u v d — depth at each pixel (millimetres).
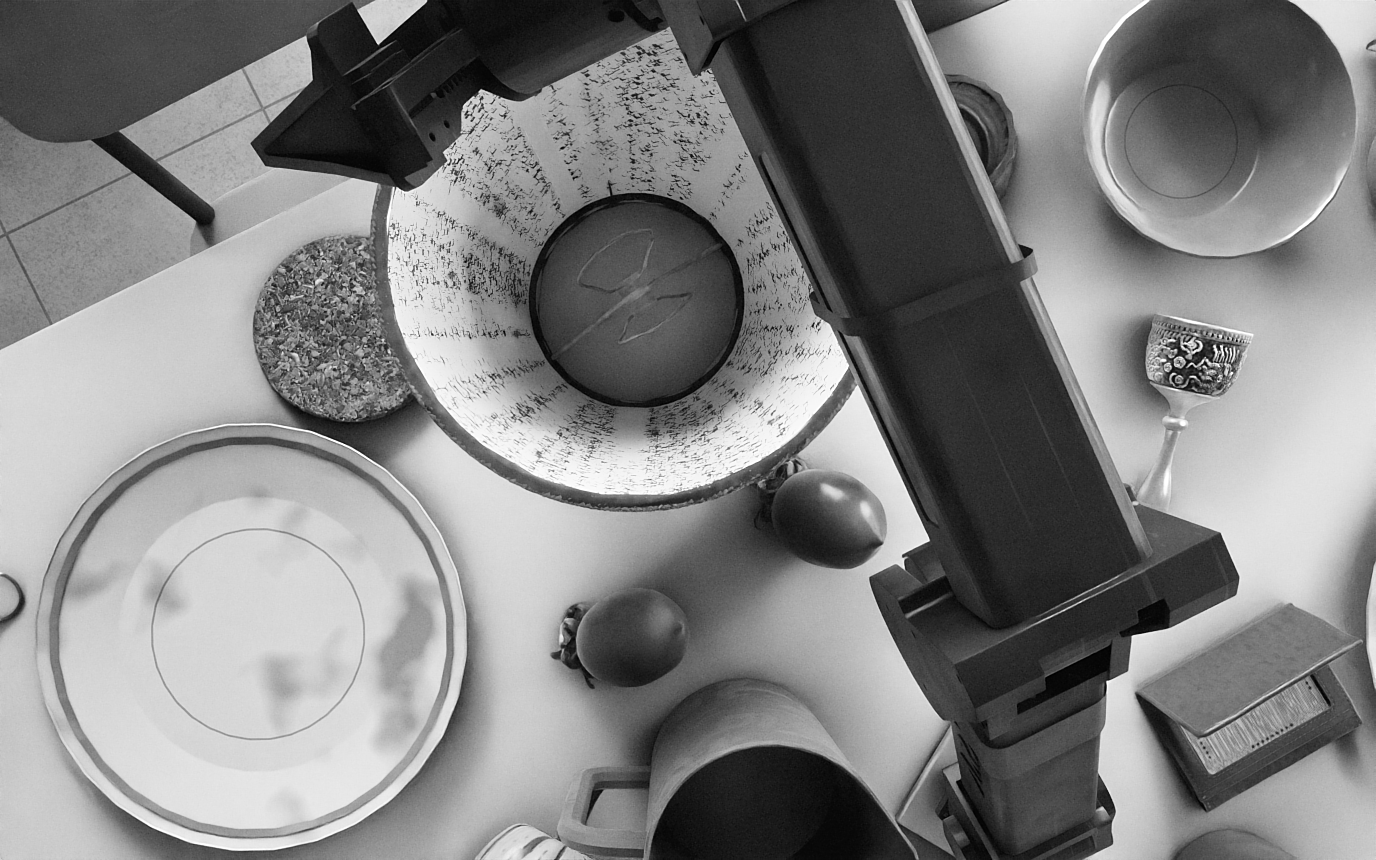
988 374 367
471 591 785
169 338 780
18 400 779
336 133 475
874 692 789
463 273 676
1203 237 757
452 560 784
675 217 785
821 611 788
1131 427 791
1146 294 791
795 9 351
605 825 787
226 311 781
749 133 381
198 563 774
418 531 765
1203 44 767
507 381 690
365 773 770
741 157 689
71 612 765
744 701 706
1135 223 729
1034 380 368
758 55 352
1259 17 742
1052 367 368
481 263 699
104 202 1522
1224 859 750
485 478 784
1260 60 762
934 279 362
